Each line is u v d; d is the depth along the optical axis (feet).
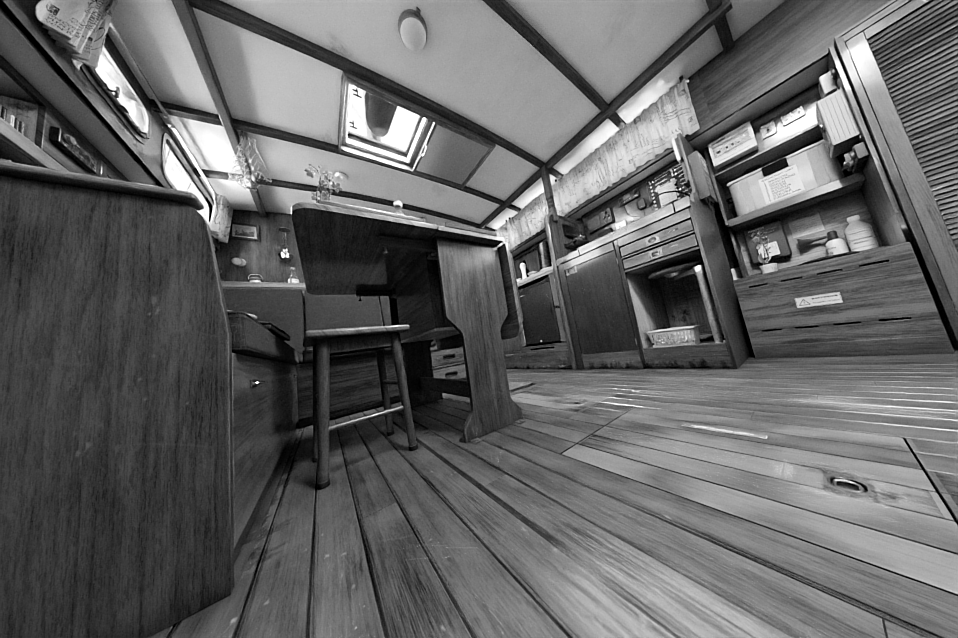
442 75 4.677
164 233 1.236
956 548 0.872
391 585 1.063
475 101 5.262
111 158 3.747
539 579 0.989
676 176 5.840
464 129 5.717
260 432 1.811
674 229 4.409
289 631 0.937
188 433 1.156
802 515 1.098
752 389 2.808
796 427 1.847
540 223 8.543
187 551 1.090
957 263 3.021
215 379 1.240
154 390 1.124
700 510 1.210
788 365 3.581
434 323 3.047
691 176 4.721
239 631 0.966
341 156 6.085
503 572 1.043
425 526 1.394
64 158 3.081
